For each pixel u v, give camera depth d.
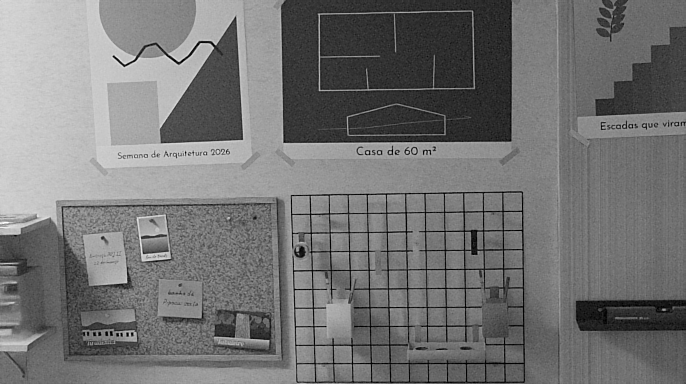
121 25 3.091
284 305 3.129
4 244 3.188
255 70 3.070
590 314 2.987
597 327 2.891
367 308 3.107
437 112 3.034
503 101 3.014
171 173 3.121
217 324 3.143
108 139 3.127
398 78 3.034
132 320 3.165
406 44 3.022
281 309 3.131
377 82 3.041
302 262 3.111
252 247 3.112
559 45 2.927
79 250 3.160
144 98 3.106
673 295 2.965
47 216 3.167
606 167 2.948
